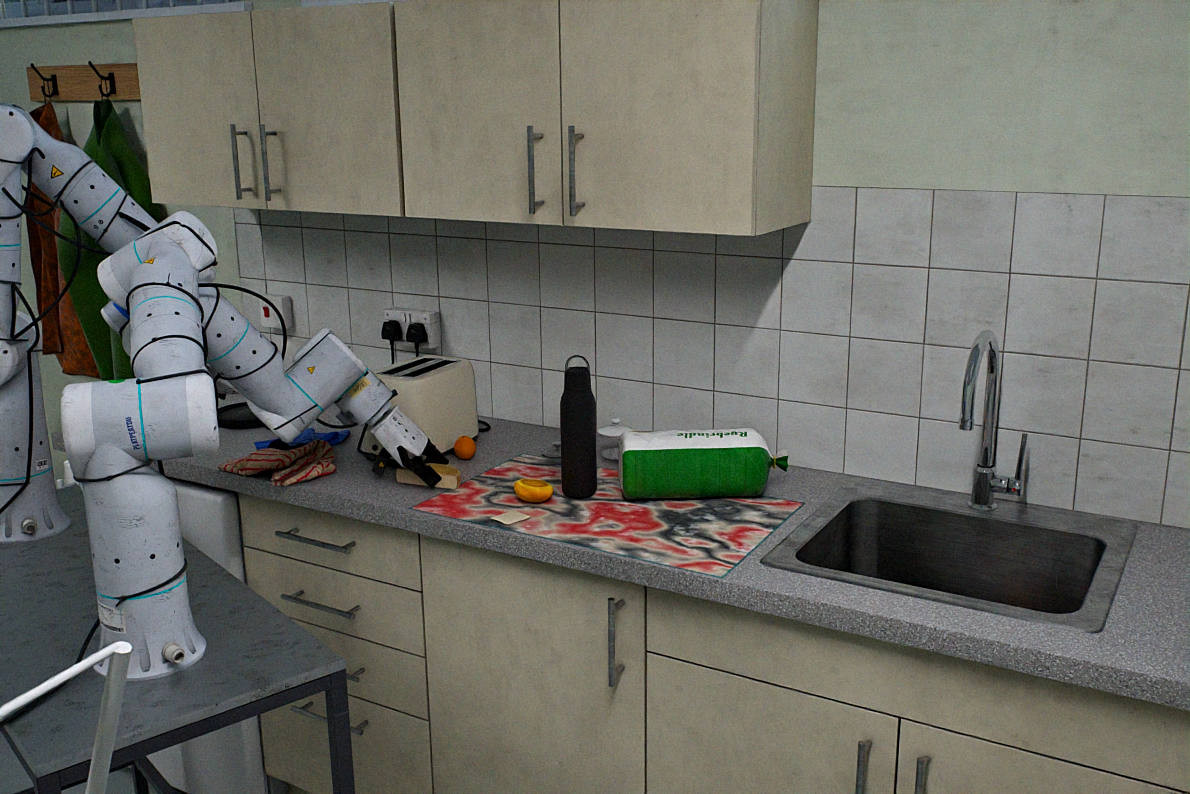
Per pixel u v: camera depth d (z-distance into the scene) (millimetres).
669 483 2194
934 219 2163
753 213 2032
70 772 1456
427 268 2817
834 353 2326
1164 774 1602
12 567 2037
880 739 1817
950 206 2142
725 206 2048
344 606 2390
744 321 2412
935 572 2183
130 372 3369
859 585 1830
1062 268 2066
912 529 2193
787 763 1917
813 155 2254
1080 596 2049
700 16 1991
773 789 1944
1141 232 1987
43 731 1505
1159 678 1536
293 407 2119
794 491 2268
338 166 2491
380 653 2366
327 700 1706
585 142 2164
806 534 2040
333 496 2273
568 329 2644
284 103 2530
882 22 2129
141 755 1513
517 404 2770
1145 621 1697
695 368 2497
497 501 2228
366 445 2473
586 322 2615
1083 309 2064
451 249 2766
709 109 2021
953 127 2107
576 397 2182
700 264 2435
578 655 2096
